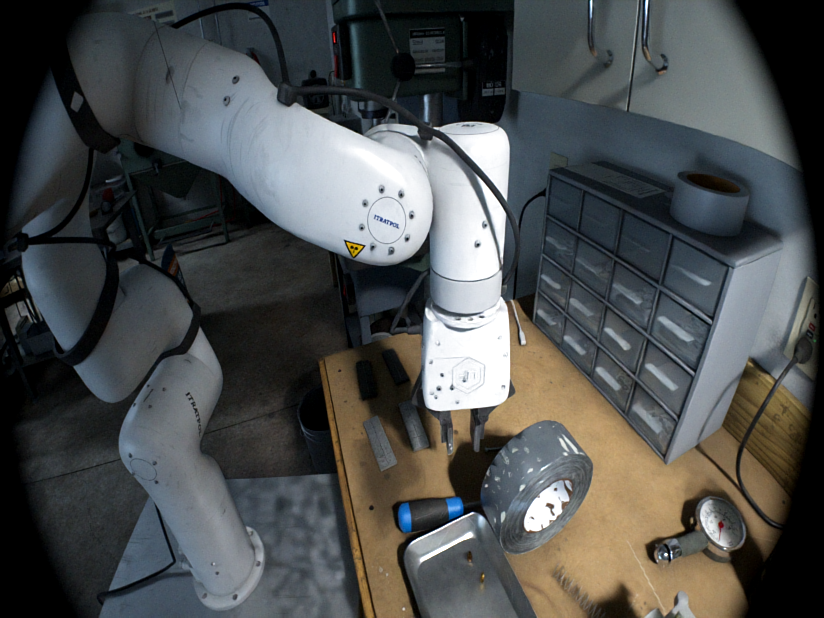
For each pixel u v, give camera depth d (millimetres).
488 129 302
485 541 504
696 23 351
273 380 2253
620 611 421
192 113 262
